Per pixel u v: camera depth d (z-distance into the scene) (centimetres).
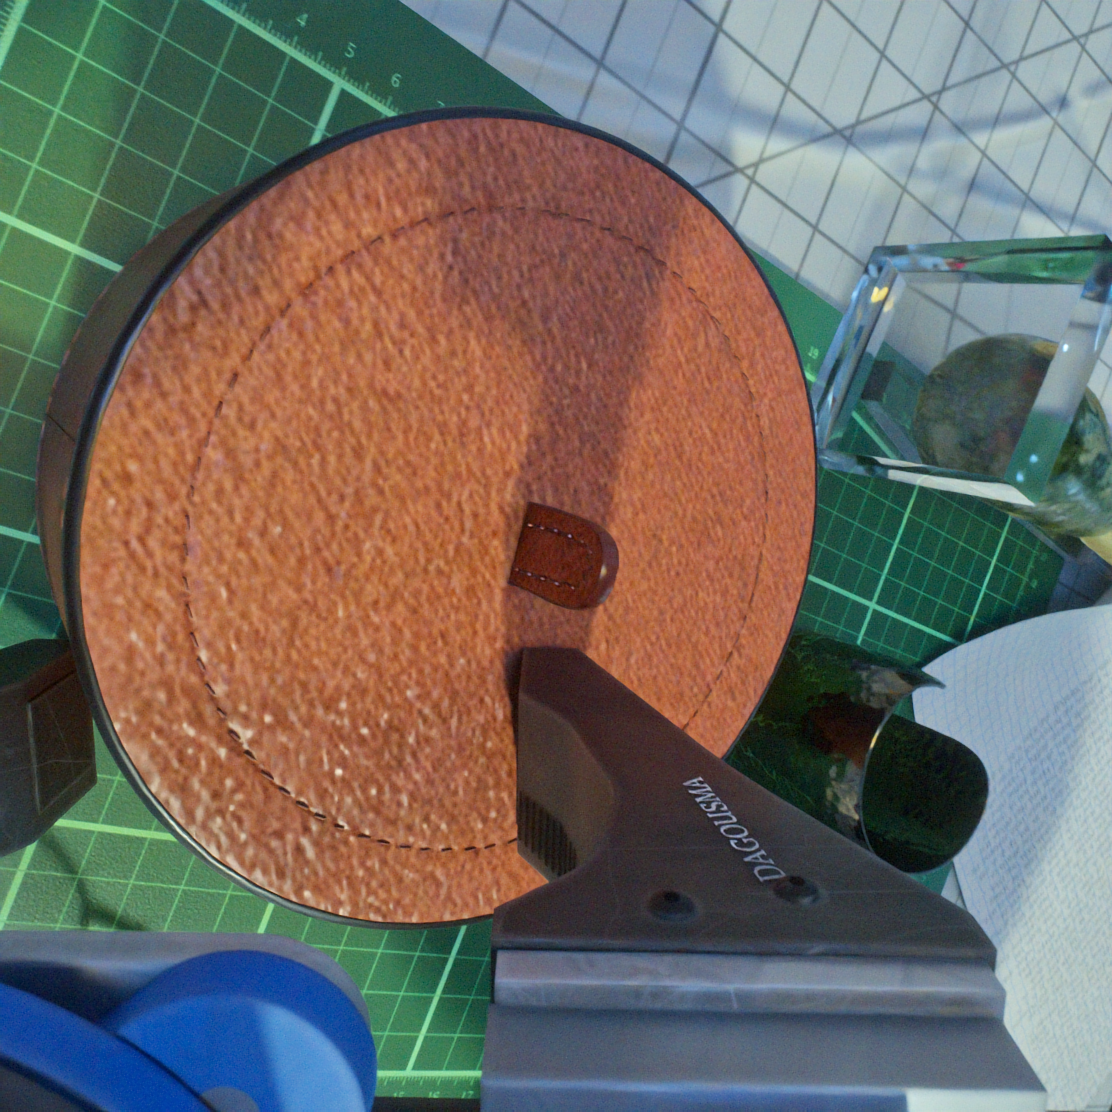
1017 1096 6.8
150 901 19.1
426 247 13.5
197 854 13.4
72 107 16.0
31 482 16.7
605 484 15.8
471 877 15.8
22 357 16.3
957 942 8.0
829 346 26.1
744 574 17.9
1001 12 27.7
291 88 17.8
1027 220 29.9
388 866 15.0
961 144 27.8
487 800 15.7
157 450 12.1
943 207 27.9
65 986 5.8
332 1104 5.5
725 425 17.0
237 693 13.2
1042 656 34.1
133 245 16.9
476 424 14.4
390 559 14.1
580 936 8.0
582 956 7.8
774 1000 7.5
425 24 18.8
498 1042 7.1
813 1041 7.2
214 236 12.1
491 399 14.5
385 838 14.9
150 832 18.8
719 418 16.9
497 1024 7.3
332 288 12.9
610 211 15.0
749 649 18.3
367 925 15.0
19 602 16.9
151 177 16.8
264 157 17.7
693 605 17.3
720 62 22.9
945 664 30.6
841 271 26.2
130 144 16.6
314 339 12.9
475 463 14.5
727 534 17.5
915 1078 6.9
